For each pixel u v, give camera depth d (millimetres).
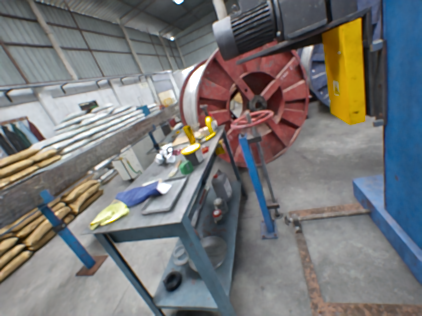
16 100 4785
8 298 1992
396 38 776
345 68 951
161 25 13067
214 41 15929
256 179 1368
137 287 1065
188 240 800
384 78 887
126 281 1646
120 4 8777
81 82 6502
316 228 1459
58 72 6216
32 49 5635
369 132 2416
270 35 1025
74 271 2008
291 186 2007
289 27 947
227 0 14433
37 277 2140
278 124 2593
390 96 898
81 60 7188
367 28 886
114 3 8468
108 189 3994
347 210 1499
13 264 2402
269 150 2579
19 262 2456
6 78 4916
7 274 2335
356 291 1032
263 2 970
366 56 947
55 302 1715
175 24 14086
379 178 1460
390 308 923
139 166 3727
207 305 1023
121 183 4047
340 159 2127
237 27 1010
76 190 3322
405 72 772
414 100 761
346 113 1069
